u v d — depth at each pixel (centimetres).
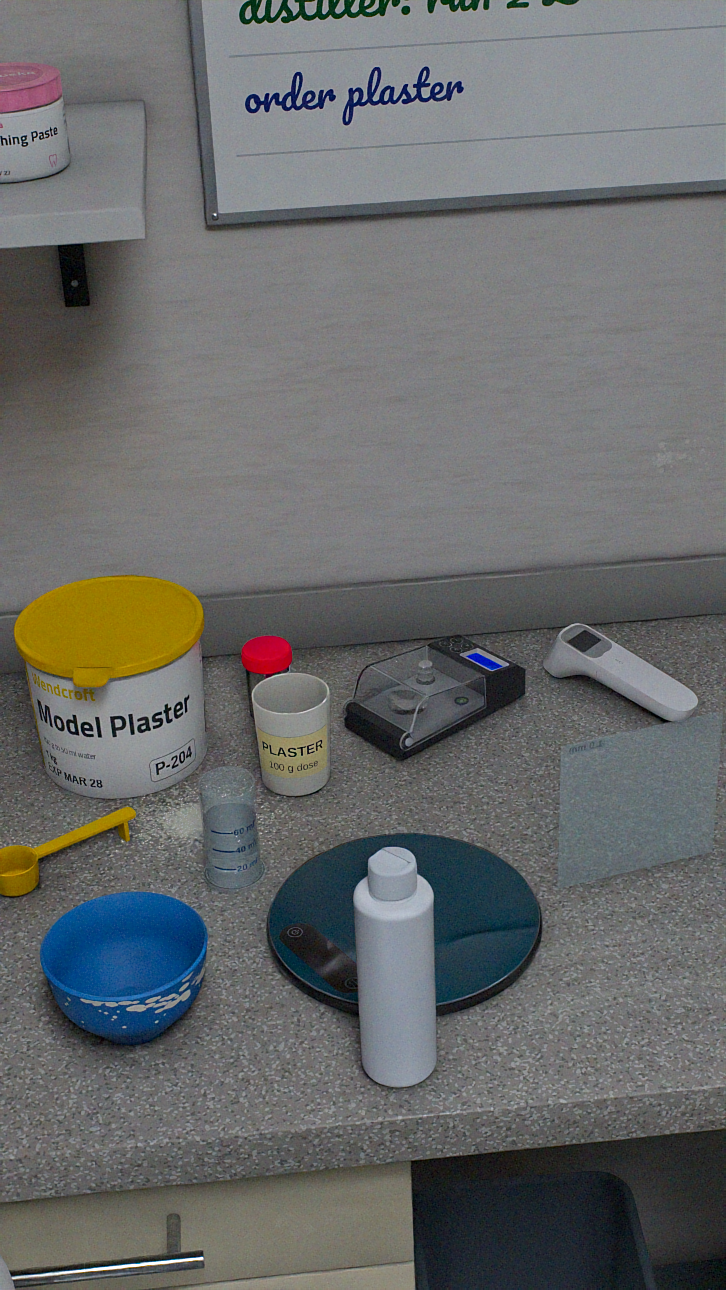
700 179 145.9
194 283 147.4
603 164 144.5
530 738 151.2
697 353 155.0
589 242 148.9
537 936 128.0
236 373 151.8
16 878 134.1
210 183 142.2
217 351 150.6
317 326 150.3
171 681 142.4
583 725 152.6
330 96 139.6
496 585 163.5
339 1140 115.3
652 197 147.5
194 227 145.0
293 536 160.2
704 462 160.4
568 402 156.1
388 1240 126.4
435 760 148.9
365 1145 115.7
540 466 159.0
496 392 155.0
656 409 157.3
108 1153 113.9
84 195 118.2
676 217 148.5
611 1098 115.8
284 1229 124.8
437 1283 185.5
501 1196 180.5
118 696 140.5
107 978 125.1
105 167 123.7
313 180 142.8
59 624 145.1
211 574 161.3
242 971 127.4
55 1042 121.9
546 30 138.7
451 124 141.6
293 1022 122.7
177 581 161.3
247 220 144.0
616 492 161.1
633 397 156.5
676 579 165.1
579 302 151.5
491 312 151.2
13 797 146.7
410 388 154.0
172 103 139.8
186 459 155.3
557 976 125.7
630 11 138.5
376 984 112.4
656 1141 204.1
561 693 157.0
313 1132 114.7
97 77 138.3
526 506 160.9
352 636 164.8
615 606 165.9
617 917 130.9
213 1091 117.5
